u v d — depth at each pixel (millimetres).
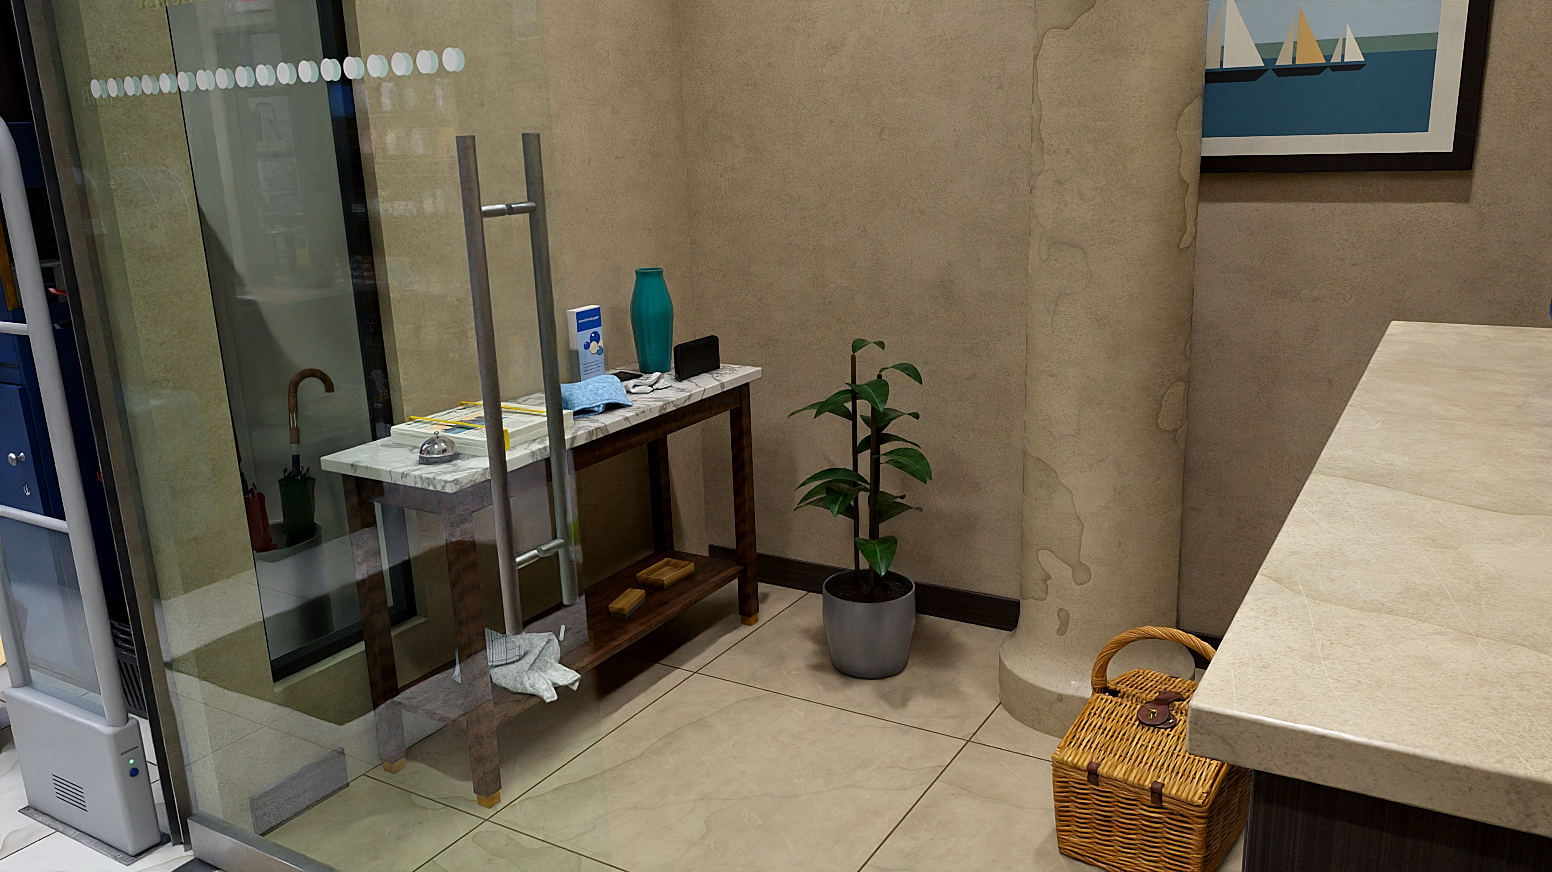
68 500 2288
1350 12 2588
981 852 2393
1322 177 2723
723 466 3827
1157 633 2344
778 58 3373
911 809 2552
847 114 3303
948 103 3144
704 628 3509
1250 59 2713
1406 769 735
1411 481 1245
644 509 3620
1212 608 3100
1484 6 2463
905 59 3177
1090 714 2398
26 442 2994
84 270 2187
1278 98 2702
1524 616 912
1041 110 2589
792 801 2598
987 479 3349
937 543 3483
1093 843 2320
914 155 3229
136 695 3054
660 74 3465
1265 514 2972
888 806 2565
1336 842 799
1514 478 1243
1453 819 756
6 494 3116
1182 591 3131
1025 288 3156
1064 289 2612
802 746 2825
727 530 3882
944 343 3317
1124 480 2664
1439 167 2573
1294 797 807
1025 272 3145
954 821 2502
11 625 2573
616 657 3338
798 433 3645
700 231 3654
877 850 2413
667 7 3461
